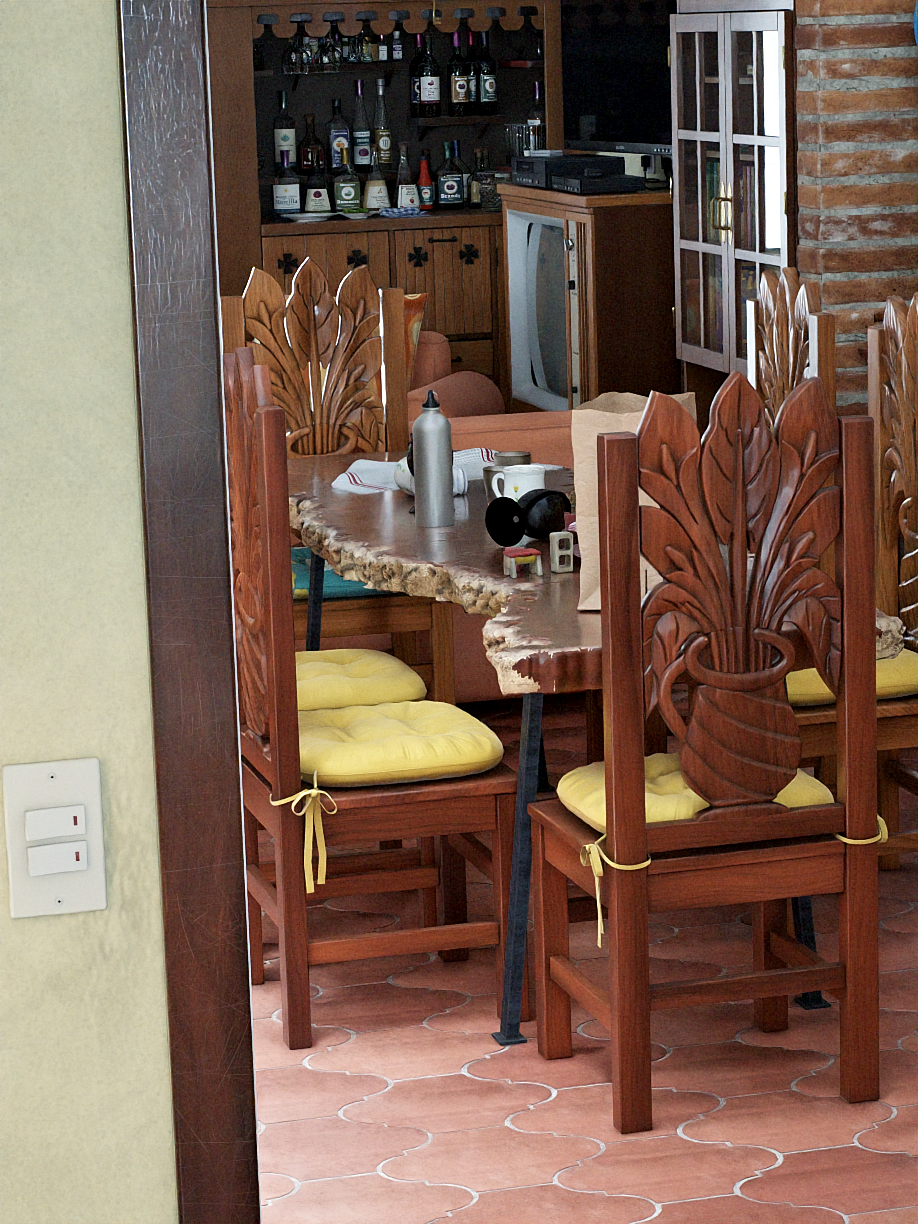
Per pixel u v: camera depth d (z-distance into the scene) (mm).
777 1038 5605
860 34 7642
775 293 7071
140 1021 2352
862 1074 5254
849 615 5105
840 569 5104
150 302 2245
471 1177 4979
